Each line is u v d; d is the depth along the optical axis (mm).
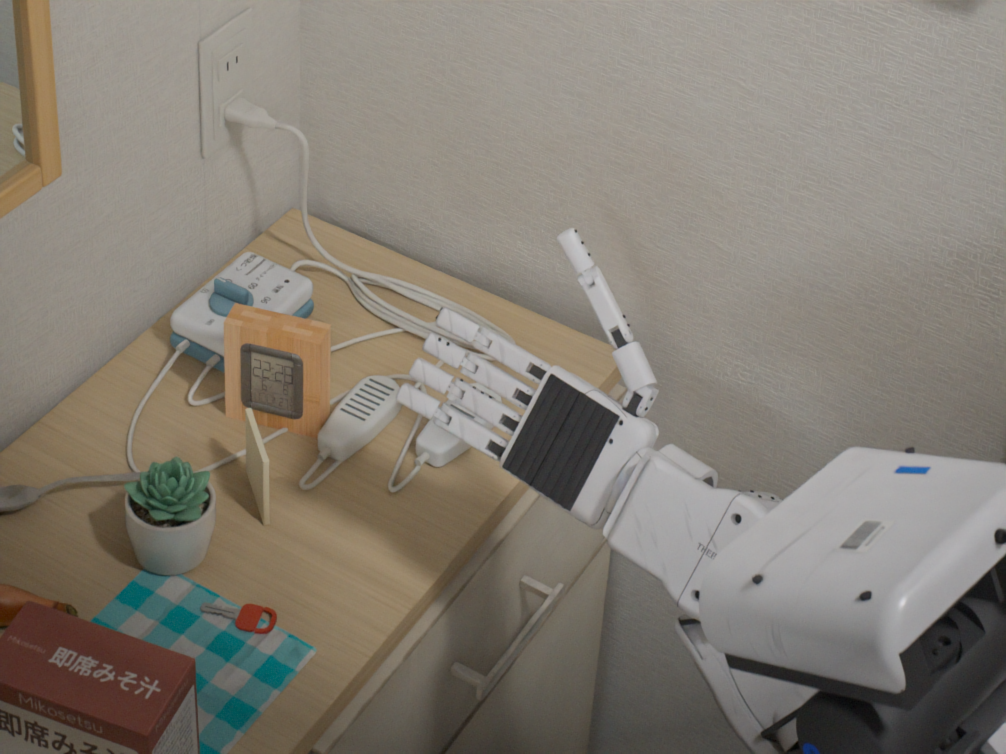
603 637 1923
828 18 1482
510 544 1564
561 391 1337
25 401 1594
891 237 1537
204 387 1638
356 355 1681
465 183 1759
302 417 1586
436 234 1806
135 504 1468
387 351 1687
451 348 1371
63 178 1544
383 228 1841
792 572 761
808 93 1520
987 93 1436
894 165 1507
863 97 1495
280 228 1824
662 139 1617
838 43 1486
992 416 1559
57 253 1568
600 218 1690
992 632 795
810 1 1484
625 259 1695
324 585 1463
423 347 1374
